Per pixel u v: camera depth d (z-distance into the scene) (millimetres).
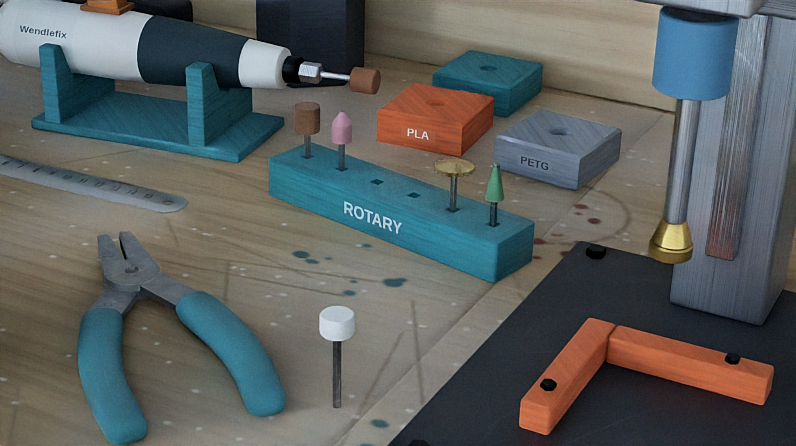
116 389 491
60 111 740
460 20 840
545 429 470
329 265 610
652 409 488
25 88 809
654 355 504
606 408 488
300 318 566
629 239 641
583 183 693
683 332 539
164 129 738
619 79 804
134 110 763
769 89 504
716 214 525
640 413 485
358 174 654
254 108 787
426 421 478
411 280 599
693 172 531
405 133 733
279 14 804
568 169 687
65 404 503
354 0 814
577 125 719
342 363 535
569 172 687
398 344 549
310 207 659
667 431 475
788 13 462
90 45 727
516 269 609
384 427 494
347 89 820
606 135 707
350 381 523
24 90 806
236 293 584
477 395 494
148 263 585
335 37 809
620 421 481
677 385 503
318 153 676
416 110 734
